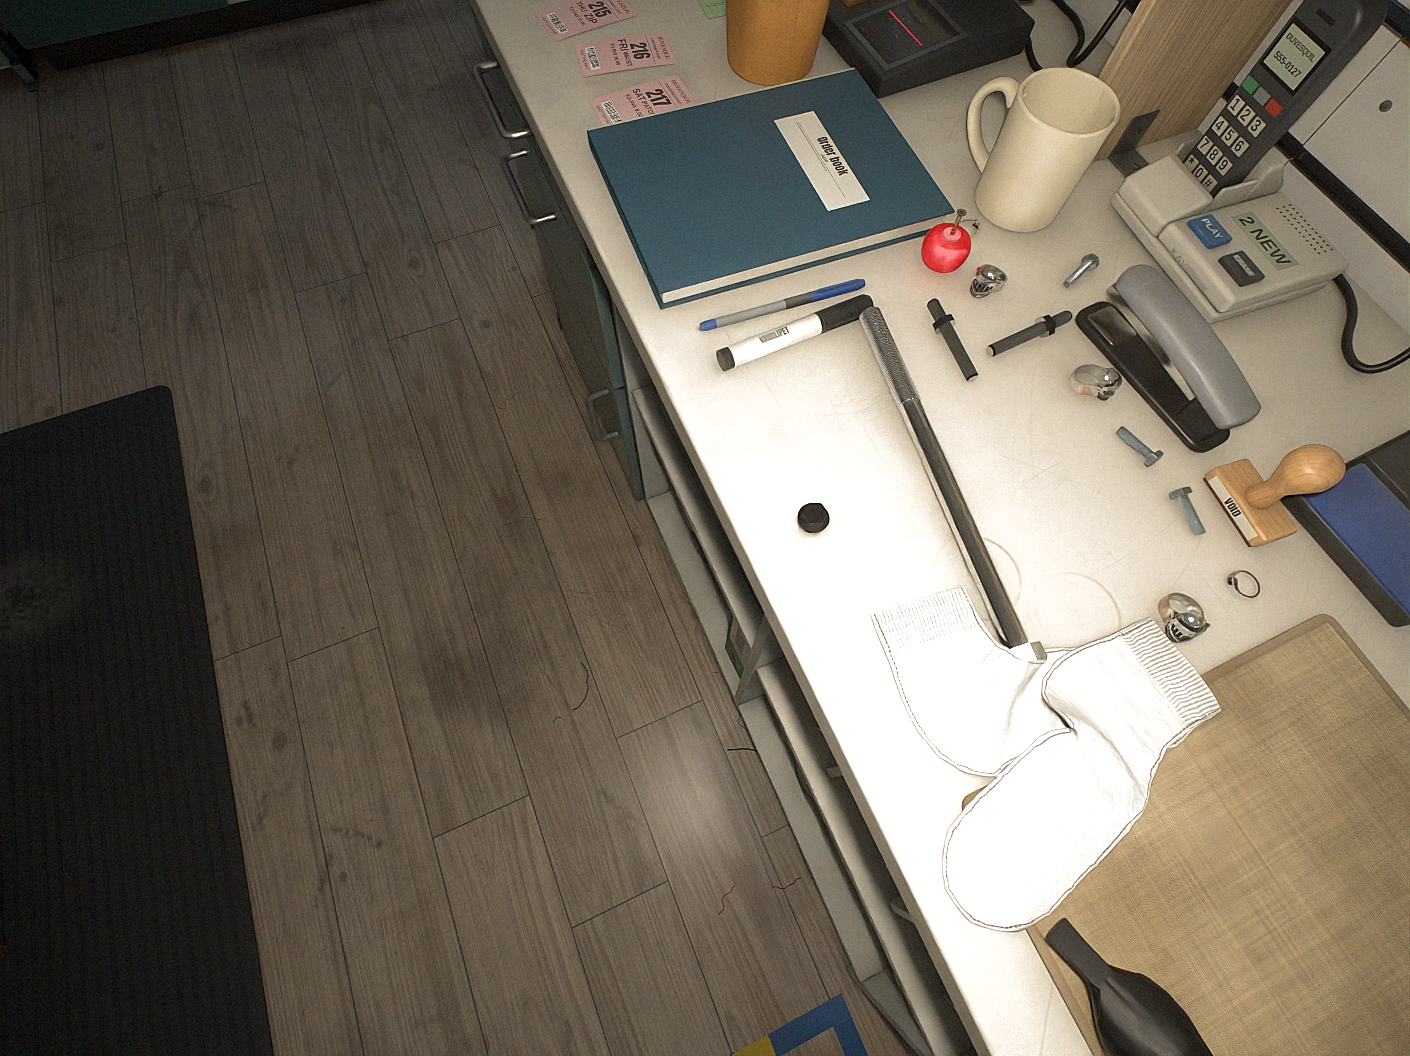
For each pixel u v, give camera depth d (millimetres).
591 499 1459
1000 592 427
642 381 972
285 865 1169
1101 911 374
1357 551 453
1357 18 428
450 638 1332
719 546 887
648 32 675
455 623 1344
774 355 522
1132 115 579
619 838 1199
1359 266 564
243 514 1425
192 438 1494
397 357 1593
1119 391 517
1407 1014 359
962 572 455
